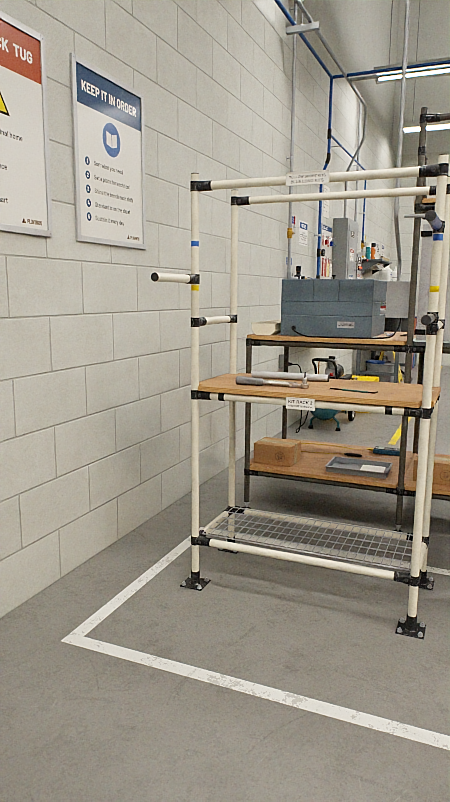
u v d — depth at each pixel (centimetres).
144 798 133.9
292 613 211.8
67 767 142.5
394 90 918.9
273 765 143.6
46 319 216.9
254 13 371.6
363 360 809.3
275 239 440.6
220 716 160.0
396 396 197.7
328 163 522.4
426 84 903.3
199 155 318.0
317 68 505.3
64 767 142.5
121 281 259.4
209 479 362.8
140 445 285.0
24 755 146.1
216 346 357.6
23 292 205.1
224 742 150.8
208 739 151.8
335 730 155.3
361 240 714.3
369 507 317.4
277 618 208.5
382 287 298.9
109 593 224.8
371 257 747.4
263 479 363.6
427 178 916.2
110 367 256.8
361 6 672.0
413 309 263.6
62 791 135.6
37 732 153.7
